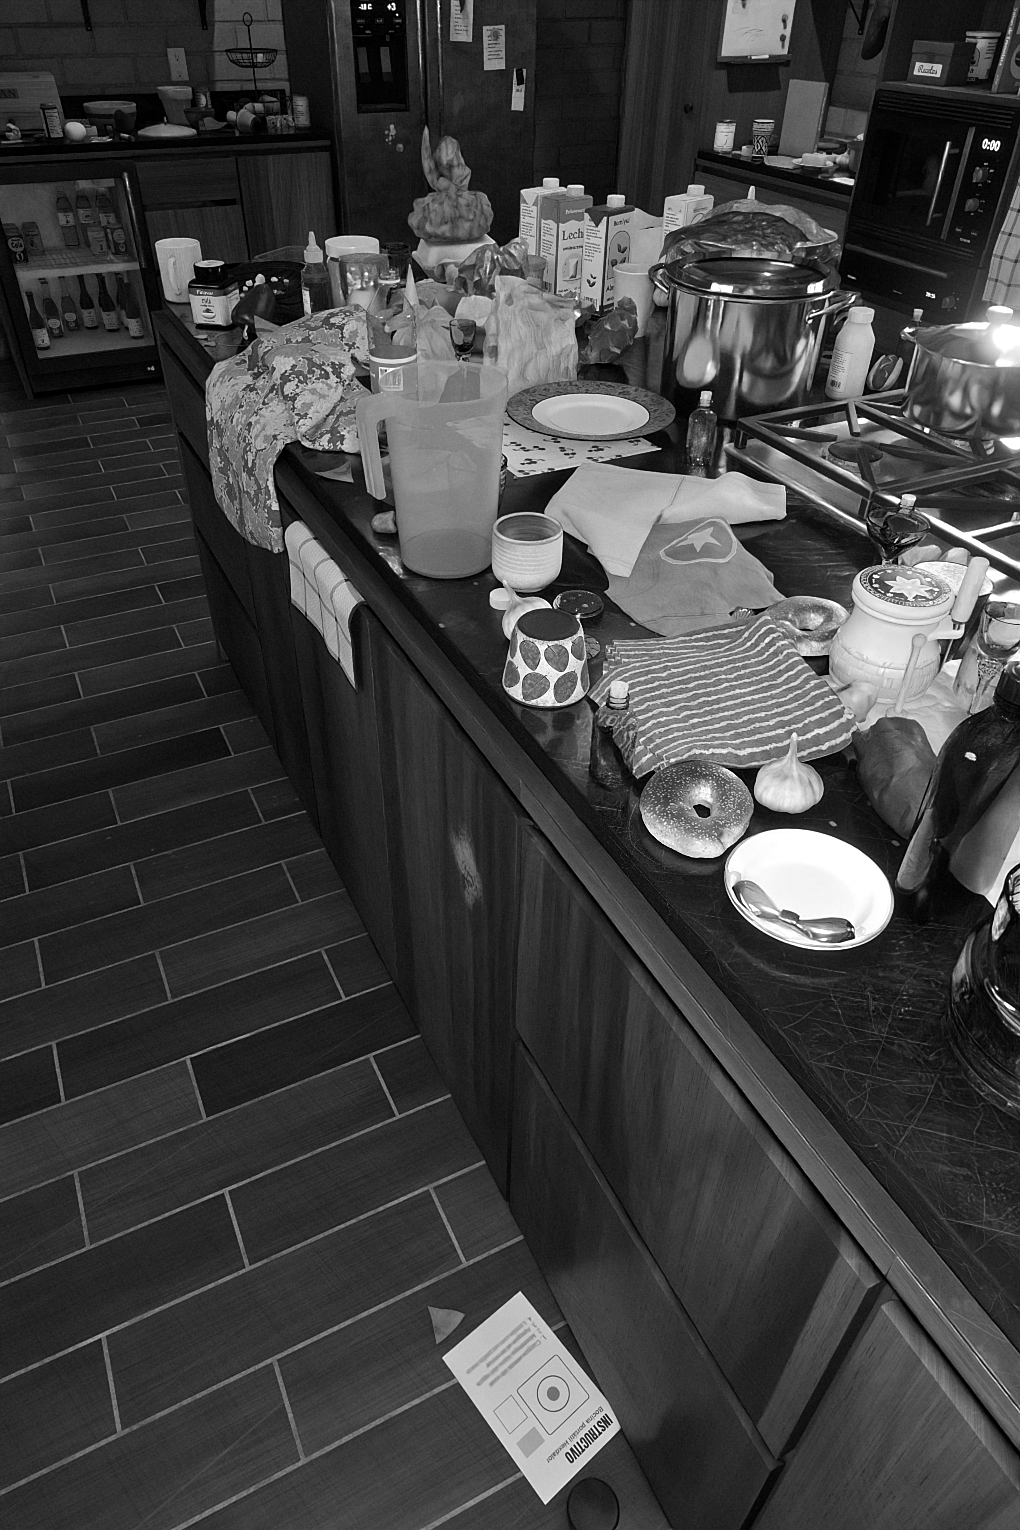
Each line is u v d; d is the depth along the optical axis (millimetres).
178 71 4365
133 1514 1236
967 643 1097
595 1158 1055
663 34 3939
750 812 849
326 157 4274
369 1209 1539
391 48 4159
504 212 4649
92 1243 1494
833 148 3850
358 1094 1694
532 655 968
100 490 3587
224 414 1719
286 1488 1259
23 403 4267
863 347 1642
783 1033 696
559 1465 1279
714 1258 849
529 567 1139
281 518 1580
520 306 1600
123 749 2422
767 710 939
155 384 4475
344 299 2067
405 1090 1701
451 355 1723
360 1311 1423
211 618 2672
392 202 4408
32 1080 1709
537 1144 1237
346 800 1719
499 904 1115
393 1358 1376
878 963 745
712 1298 876
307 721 1844
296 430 1516
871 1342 659
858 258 3353
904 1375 634
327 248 2030
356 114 4152
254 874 2097
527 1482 1266
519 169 4569
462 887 1228
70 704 2564
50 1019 1807
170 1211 1534
